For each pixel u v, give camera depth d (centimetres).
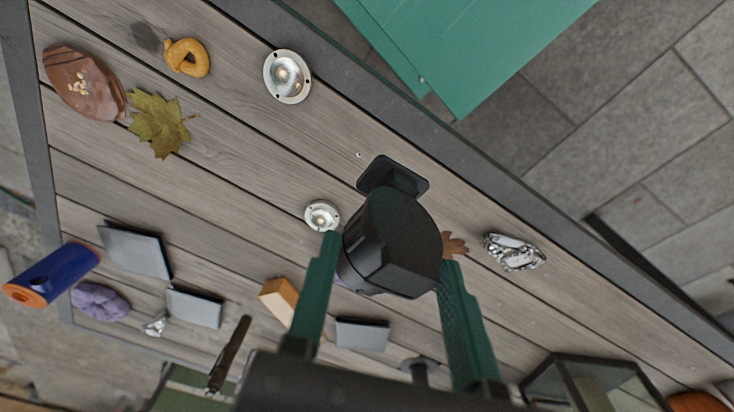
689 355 49.1
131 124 32.0
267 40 25.6
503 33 37.3
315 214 36.8
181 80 28.5
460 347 12.4
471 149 30.1
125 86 29.5
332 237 15.3
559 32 36.7
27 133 34.1
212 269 47.0
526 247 32.8
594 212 115.7
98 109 30.0
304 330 10.7
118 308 53.4
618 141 97.5
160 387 97.0
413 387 8.8
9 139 121.2
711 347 47.1
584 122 94.9
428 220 17.9
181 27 25.6
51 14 26.0
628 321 45.0
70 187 38.9
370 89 27.3
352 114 29.0
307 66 25.8
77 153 35.2
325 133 30.5
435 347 55.6
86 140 33.9
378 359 60.8
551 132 97.8
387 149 30.9
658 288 40.0
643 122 93.0
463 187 32.9
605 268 38.6
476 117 97.1
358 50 88.1
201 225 41.0
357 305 49.4
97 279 52.2
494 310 46.6
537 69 86.7
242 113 30.0
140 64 28.0
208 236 42.3
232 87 28.4
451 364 12.8
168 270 47.7
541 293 42.9
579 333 48.3
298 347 9.8
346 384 8.4
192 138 32.4
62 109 31.7
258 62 26.8
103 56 27.8
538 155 103.3
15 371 338.4
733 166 99.0
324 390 8.1
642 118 92.3
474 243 38.1
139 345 68.3
